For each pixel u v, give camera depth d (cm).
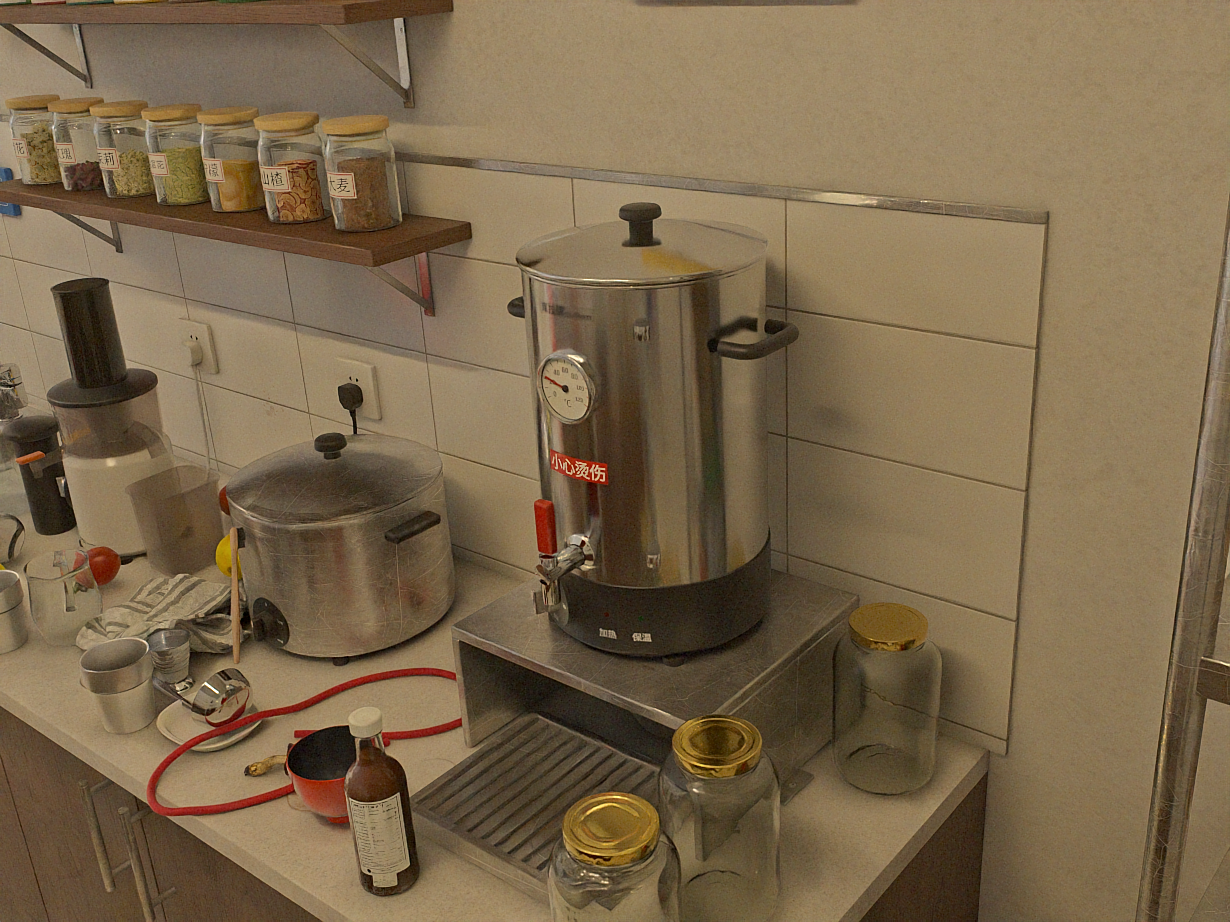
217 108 181.3
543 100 152.2
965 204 121.7
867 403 136.5
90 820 159.0
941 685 142.8
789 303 138.5
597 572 129.2
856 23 123.6
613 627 130.7
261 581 164.4
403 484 163.9
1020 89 115.6
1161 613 124.0
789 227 135.3
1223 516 73.6
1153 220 112.0
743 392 124.3
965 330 126.3
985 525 132.3
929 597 139.8
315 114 169.0
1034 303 120.8
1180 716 79.2
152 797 141.4
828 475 143.0
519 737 144.2
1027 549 131.0
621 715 151.8
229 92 191.0
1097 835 137.2
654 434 121.6
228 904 150.9
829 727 143.8
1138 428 119.2
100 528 195.0
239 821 137.5
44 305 251.0
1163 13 106.0
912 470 135.7
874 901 125.0
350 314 189.0
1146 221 112.5
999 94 117.0
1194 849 130.3
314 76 177.3
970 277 124.0
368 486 162.1
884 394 134.7
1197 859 130.5
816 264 134.7
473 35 155.8
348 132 158.4
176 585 177.4
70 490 195.8
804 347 139.2
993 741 140.8
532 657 134.6
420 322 179.4
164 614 173.2
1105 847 137.1
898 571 141.3
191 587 178.0
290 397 206.6
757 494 130.7
